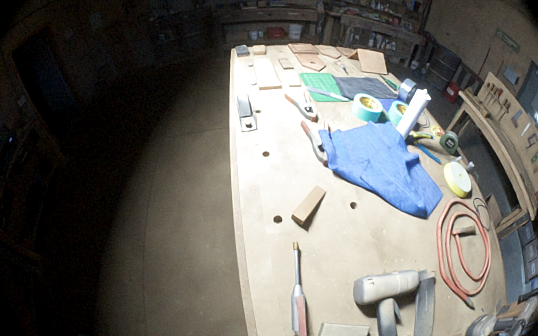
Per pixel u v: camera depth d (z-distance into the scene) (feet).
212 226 4.151
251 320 0.970
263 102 2.195
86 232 3.677
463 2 3.816
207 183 4.803
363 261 1.186
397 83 2.763
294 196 1.499
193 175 4.937
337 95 2.287
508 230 1.927
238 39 8.825
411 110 1.532
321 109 2.138
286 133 1.894
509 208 3.833
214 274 3.527
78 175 4.828
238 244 1.276
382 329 0.791
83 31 5.617
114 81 9.204
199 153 5.377
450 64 6.917
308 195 1.456
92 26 5.761
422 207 1.288
